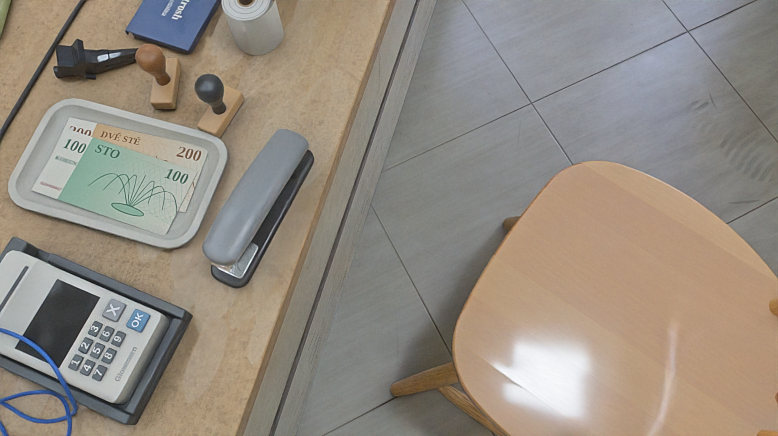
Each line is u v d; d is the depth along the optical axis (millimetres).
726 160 1422
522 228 882
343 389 1245
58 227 581
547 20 1560
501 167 1417
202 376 533
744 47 1530
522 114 1465
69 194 587
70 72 618
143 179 592
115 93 632
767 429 796
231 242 514
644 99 1479
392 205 1384
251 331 546
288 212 586
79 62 608
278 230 579
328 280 1061
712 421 798
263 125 618
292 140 563
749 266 870
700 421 798
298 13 666
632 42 1536
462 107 1472
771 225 1366
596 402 803
